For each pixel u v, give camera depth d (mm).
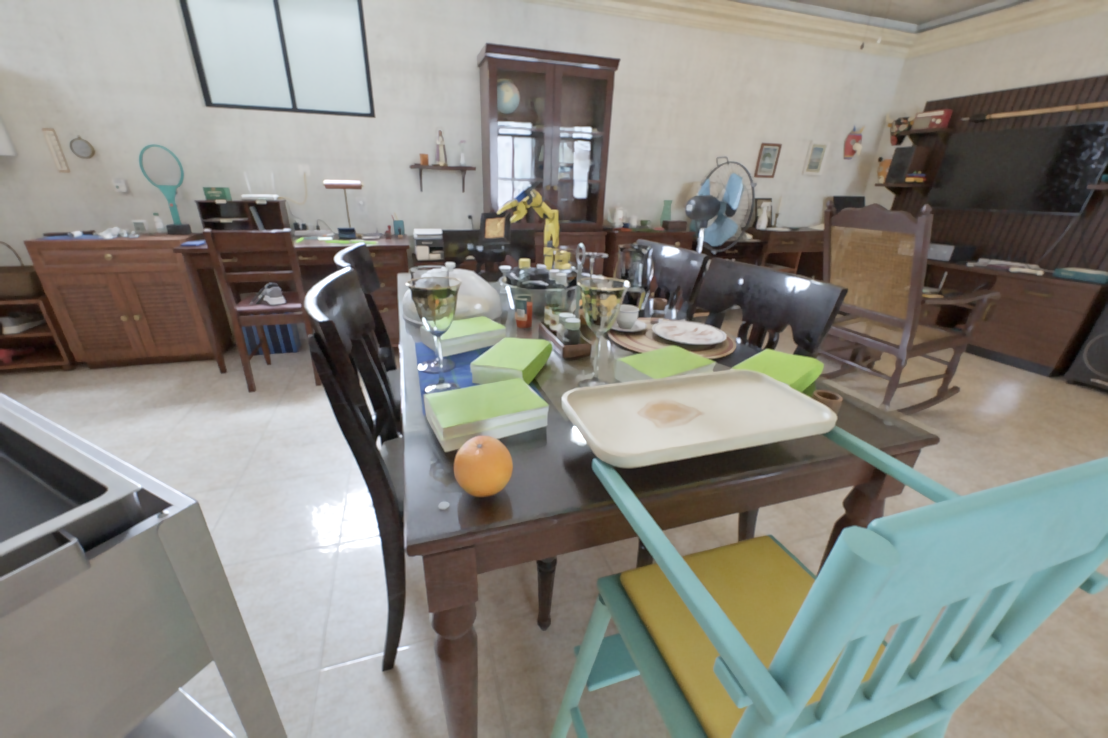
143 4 2345
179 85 2513
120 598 402
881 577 247
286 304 2424
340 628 1167
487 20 2831
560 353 1006
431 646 1128
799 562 709
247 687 545
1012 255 3288
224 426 2095
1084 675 1099
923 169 3785
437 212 3201
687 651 546
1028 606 427
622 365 876
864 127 4013
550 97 2845
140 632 423
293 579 1306
